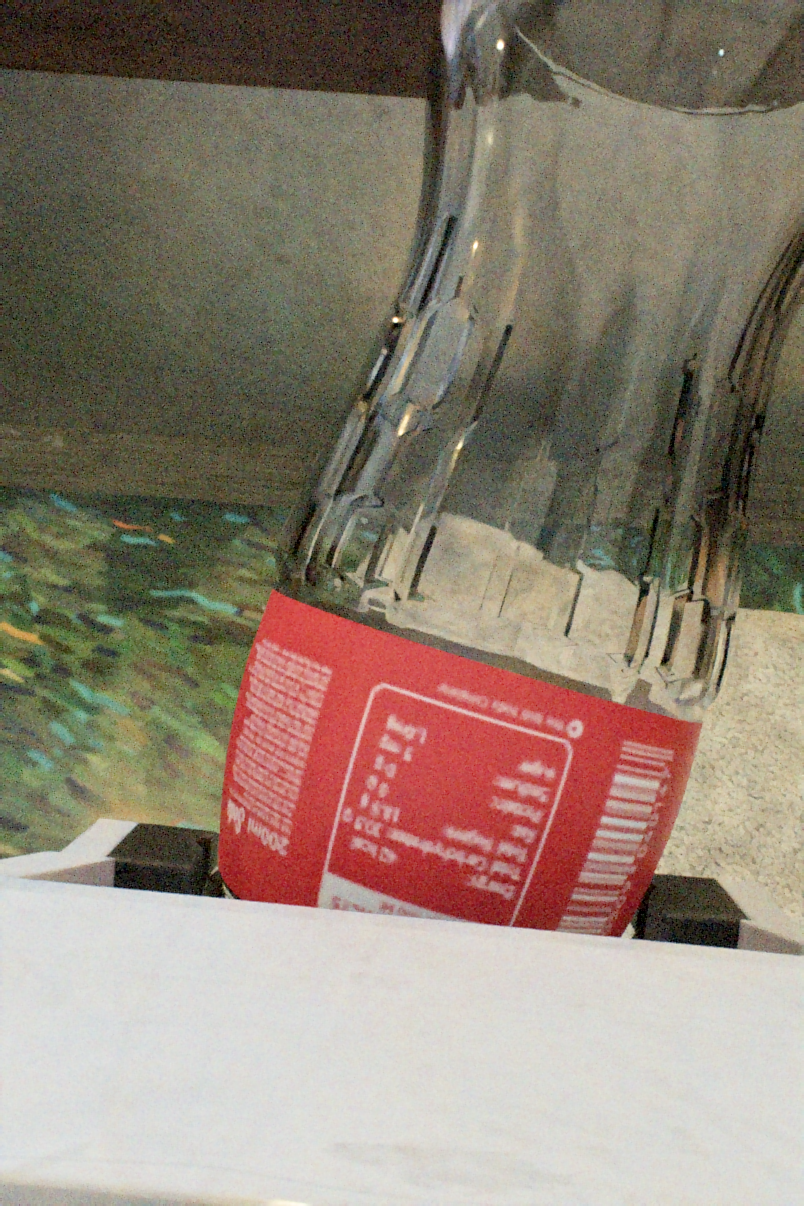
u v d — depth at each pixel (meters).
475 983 0.068
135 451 0.368
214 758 0.283
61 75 0.286
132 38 0.267
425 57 0.265
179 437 0.374
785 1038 0.065
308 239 0.316
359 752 0.099
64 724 0.288
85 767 0.279
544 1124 0.053
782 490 0.367
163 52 0.269
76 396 0.366
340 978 0.067
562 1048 0.061
